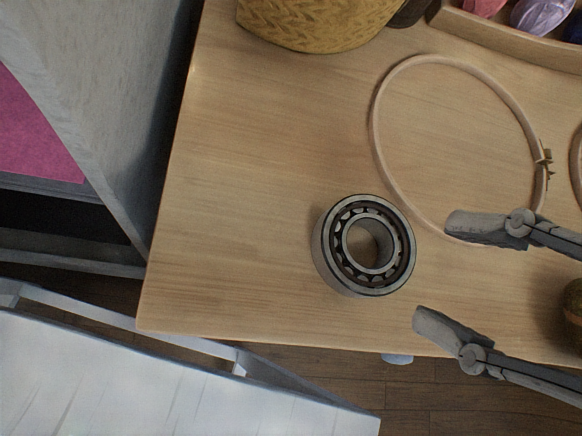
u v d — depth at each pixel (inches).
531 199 12.82
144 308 8.44
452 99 13.02
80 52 6.50
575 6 15.46
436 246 11.13
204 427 9.95
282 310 9.30
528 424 46.39
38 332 9.45
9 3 4.57
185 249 9.04
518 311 11.36
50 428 9.01
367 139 11.49
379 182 11.19
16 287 29.87
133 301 37.57
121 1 8.19
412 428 42.04
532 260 12.08
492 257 11.62
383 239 10.15
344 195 10.72
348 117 11.52
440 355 10.27
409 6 12.20
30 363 9.23
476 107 13.26
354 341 9.61
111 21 7.79
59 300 31.07
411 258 9.72
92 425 9.24
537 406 47.48
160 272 8.74
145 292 8.56
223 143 10.09
